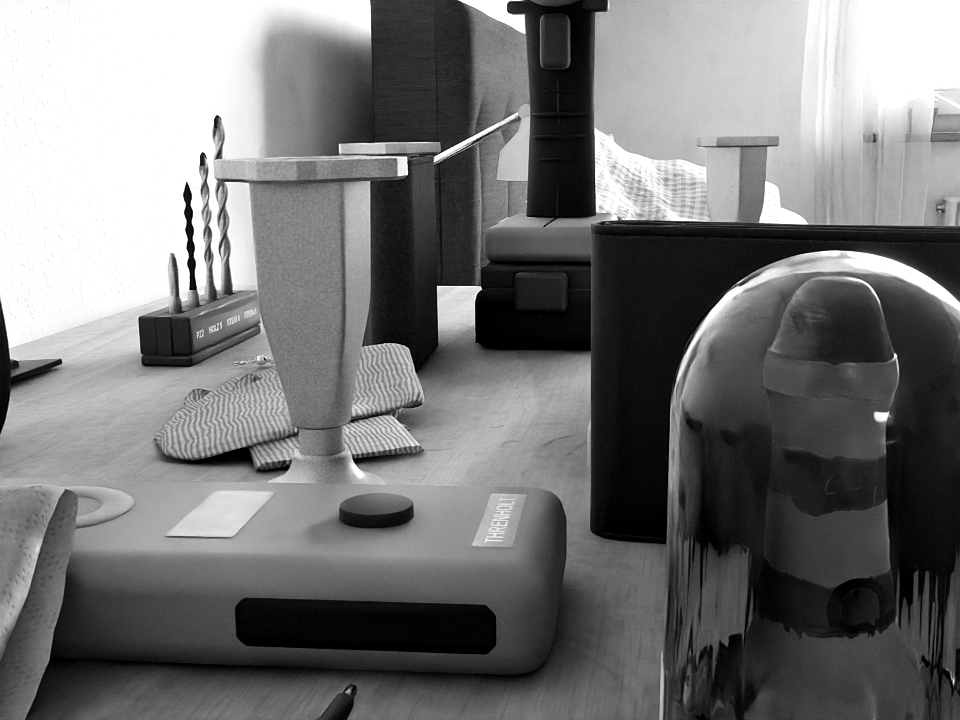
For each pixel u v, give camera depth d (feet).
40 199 2.544
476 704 0.841
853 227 1.086
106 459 1.488
